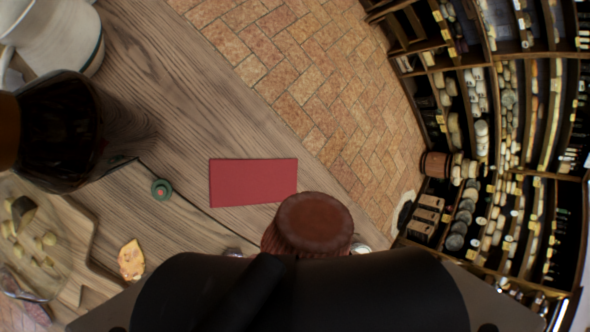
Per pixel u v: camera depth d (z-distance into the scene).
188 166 0.267
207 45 0.259
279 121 0.336
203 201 0.282
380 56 1.627
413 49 1.444
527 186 1.359
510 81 0.922
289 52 1.152
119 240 0.210
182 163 0.262
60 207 0.140
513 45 0.766
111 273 0.196
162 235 0.249
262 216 0.336
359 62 1.479
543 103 0.832
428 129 2.072
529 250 0.813
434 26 1.354
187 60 0.247
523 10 0.509
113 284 0.181
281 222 0.122
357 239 0.482
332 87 1.350
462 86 1.294
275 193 0.342
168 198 0.234
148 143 0.191
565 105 0.563
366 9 1.459
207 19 0.869
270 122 0.328
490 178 1.926
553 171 0.915
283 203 0.136
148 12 0.198
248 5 0.973
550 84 0.563
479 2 0.665
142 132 0.157
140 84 0.216
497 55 0.876
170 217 0.256
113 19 0.168
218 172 0.288
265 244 0.137
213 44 0.915
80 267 0.150
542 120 0.929
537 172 1.086
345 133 1.452
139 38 0.201
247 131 0.309
